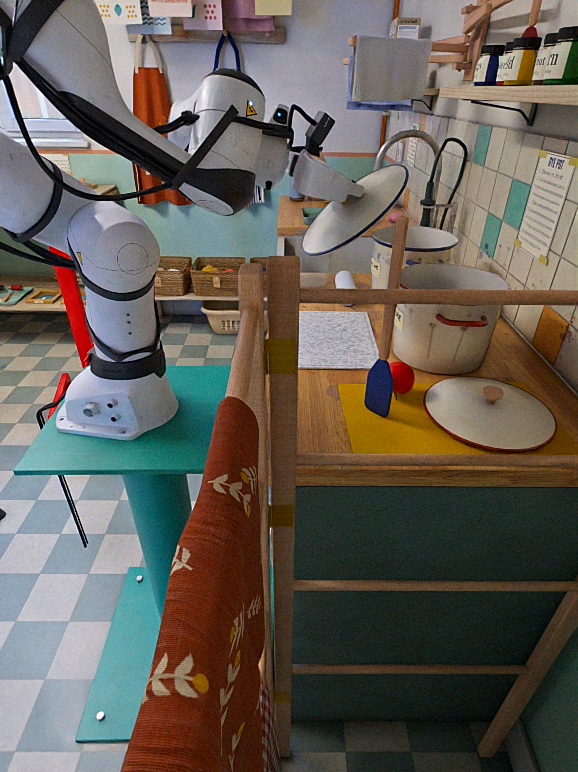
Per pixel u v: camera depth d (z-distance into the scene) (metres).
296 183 0.725
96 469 0.754
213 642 0.170
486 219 1.293
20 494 1.846
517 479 0.715
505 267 1.174
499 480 0.716
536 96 0.679
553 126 0.982
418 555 0.818
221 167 0.597
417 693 1.108
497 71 1.014
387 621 0.934
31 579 1.528
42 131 2.846
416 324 0.905
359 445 0.742
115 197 0.566
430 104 1.821
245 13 2.269
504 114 1.206
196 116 0.605
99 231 0.610
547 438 0.745
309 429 0.783
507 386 0.867
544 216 0.993
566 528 0.779
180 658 0.162
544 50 0.803
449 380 0.889
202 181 0.594
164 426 0.851
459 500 0.741
